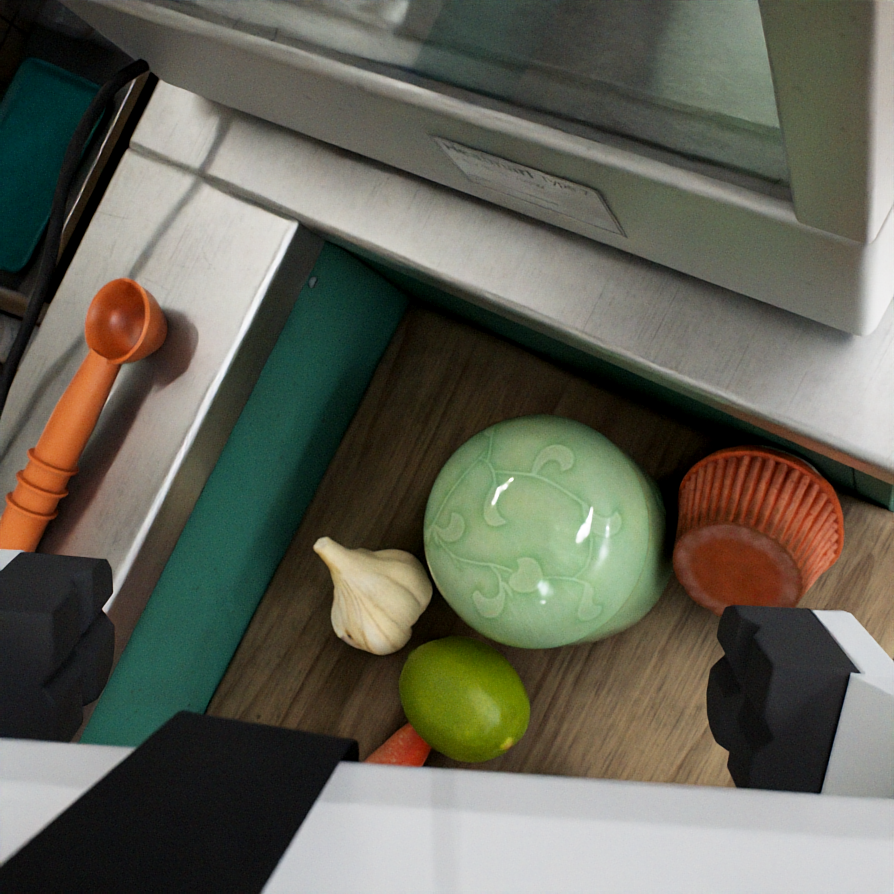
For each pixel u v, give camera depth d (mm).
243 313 433
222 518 504
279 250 431
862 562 430
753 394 328
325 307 499
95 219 485
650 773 453
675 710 453
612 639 472
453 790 60
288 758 60
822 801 63
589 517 387
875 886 55
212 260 446
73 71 1524
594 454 400
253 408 486
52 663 96
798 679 97
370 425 556
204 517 491
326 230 423
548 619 392
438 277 393
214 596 529
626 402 492
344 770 62
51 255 443
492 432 419
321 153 429
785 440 386
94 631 110
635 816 59
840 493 441
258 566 553
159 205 468
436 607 516
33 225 1492
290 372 498
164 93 480
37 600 97
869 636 104
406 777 61
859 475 380
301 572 558
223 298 439
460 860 54
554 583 387
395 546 534
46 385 479
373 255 418
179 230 459
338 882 51
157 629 499
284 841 50
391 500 541
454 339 542
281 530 557
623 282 356
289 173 435
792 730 99
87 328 442
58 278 1772
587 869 54
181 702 548
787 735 99
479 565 399
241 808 53
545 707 481
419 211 401
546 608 390
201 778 56
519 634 402
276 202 436
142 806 52
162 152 473
